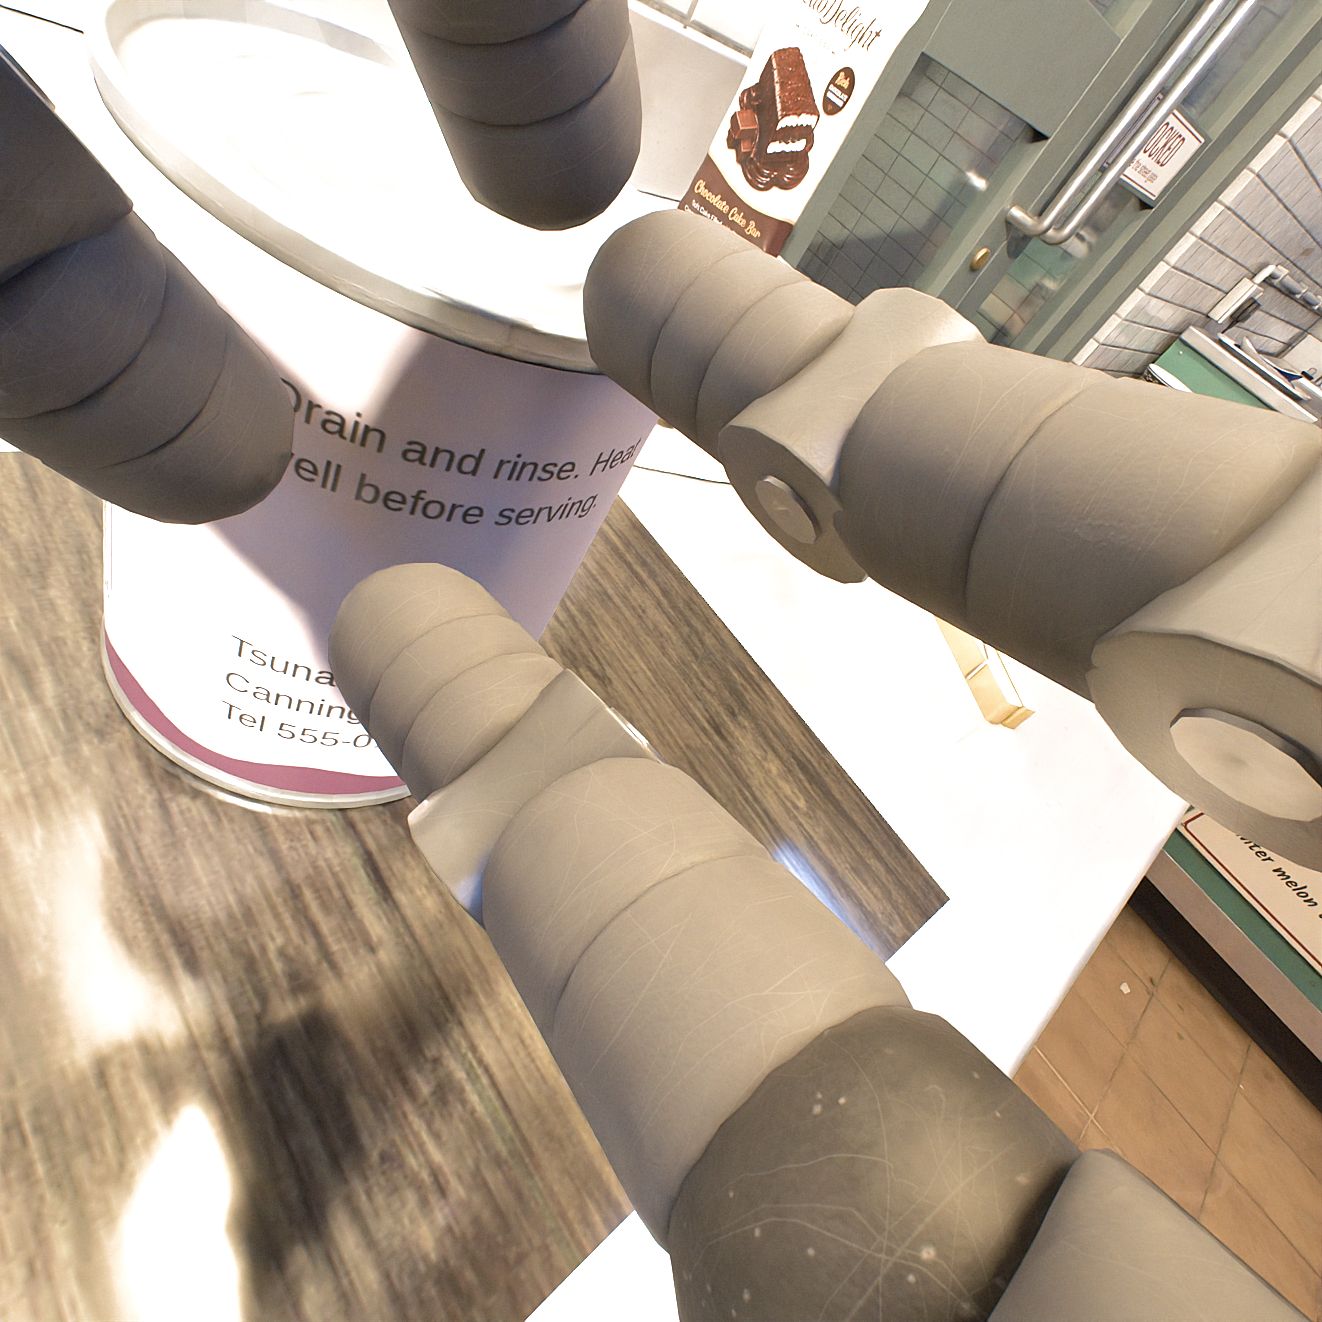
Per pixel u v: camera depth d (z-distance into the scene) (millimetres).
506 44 61
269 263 86
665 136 516
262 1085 126
